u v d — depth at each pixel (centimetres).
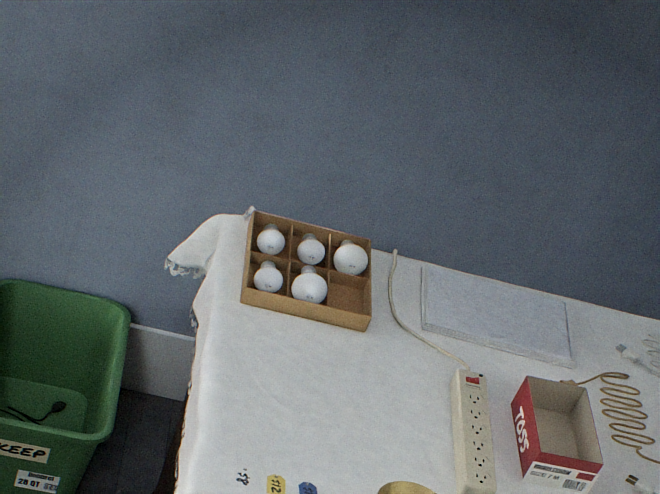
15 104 296.5
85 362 335.7
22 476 303.0
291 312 254.5
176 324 336.4
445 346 262.6
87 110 297.7
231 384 236.8
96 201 312.9
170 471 307.2
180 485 228.6
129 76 292.5
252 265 261.5
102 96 295.5
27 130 300.7
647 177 310.4
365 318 255.7
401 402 247.2
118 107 297.3
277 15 283.8
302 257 264.3
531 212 316.2
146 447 335.8
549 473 240.8
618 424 260.9
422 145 304.3
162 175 308.6
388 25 285.5
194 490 217.7
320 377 245.4
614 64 291.9
